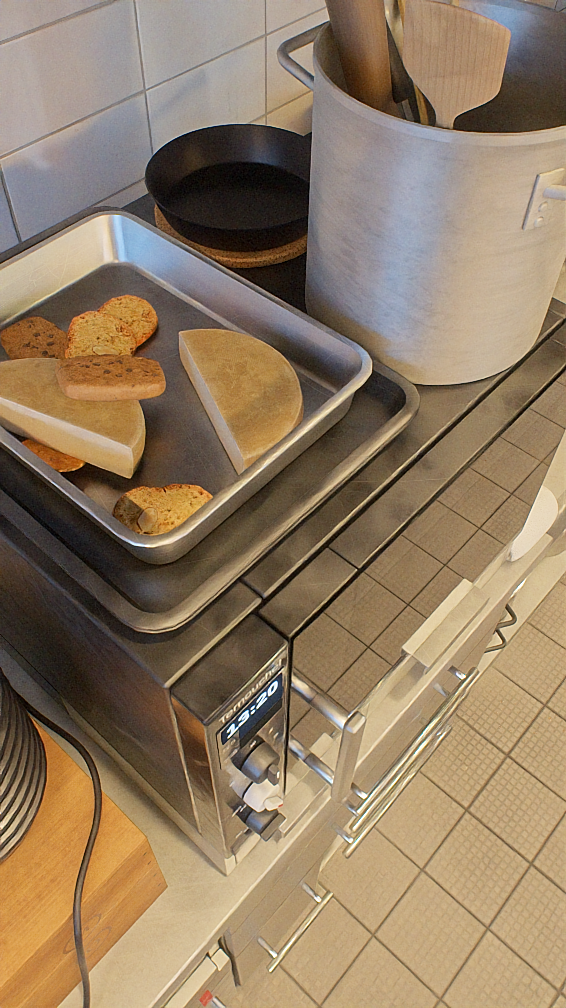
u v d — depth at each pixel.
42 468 0.520
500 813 1.611
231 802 0.615
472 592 0.918
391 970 1.440
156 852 0.798
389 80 0.580
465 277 0.562
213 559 0.538
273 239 0.721
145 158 0.967
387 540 0.559
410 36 0.438
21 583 0.601
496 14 0.610
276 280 0.727
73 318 0.676
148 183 0.743
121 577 0.528
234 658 0.500
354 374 0.604
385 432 0.578
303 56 1.078
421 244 0.546
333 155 0.548
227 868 0.754
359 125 0.511
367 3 0.536
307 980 1.428
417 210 0.528
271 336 0.648
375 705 0.869
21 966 0.586
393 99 0.611
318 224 0.606
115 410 0.565
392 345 0.621
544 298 0.622
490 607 0.975
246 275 0.730
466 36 0.421
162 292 0.699
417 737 0.966
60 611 0.563
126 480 0.572
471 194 0.512
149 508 0.550
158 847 0.801
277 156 0.814
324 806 0.831
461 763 1.670
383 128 0.498
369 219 0.553
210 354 0.609
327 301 0.639
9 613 0.726
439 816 1.605
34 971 0.615
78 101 0.855
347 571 0.543
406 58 0.454
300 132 1.160
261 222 0.760
